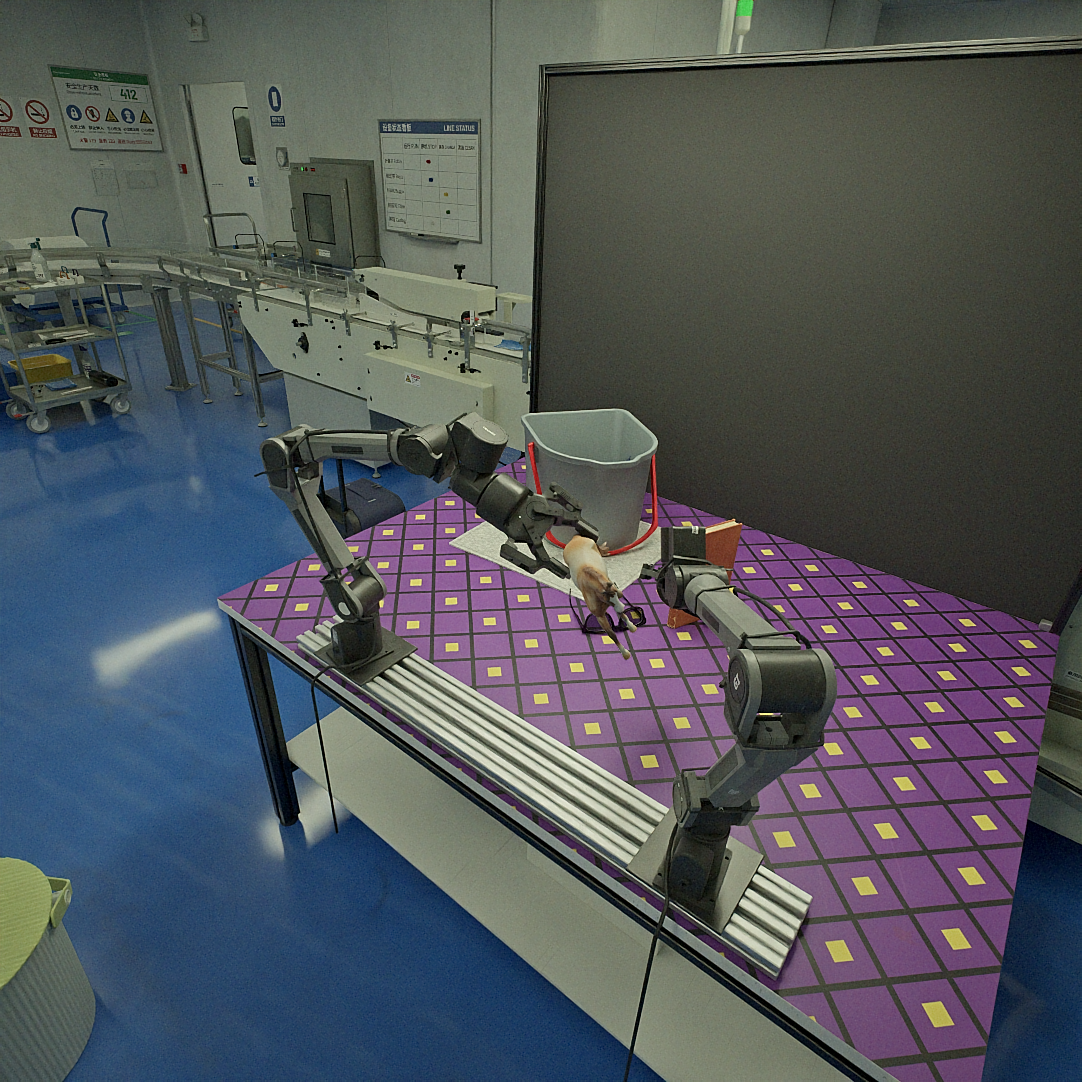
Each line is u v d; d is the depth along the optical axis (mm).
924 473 1507
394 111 5180
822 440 1621
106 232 6391
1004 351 1334
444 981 1493
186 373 5359
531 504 978
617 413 1832
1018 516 1424
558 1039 1402
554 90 1715
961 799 1062
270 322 3788
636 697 1240
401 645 1293
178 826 1811
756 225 1534
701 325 1703
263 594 1489
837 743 1156
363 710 1223
